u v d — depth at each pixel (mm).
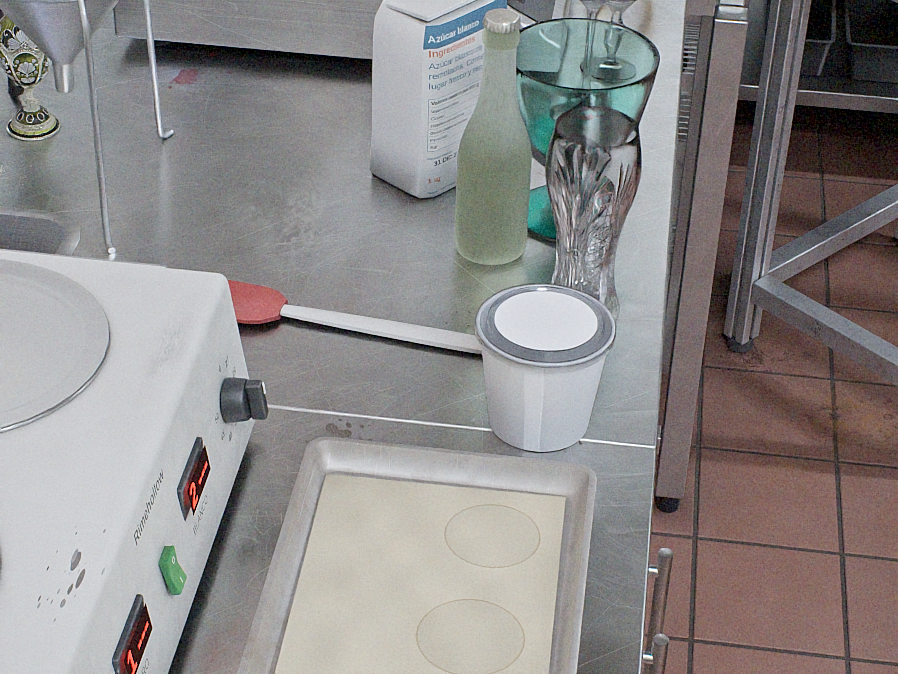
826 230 3002
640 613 1209
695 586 2538
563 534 1265
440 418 1364
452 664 1163
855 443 2792
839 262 3184
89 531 1056
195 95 1738
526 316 1316
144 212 1575
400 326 1438
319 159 1653
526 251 1544
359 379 1399
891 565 2582
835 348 2799
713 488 2701
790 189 3370
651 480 1315
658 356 1433
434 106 1553
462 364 1417
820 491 2703
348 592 1212
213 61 1792
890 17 3476
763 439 2795
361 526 1263
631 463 1329
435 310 1473
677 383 2518
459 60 1548
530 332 1301
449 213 1588
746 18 2212
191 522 1181
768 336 3005
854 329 2786
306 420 1358
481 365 1417
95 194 1596
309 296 1484
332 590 1213
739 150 3476
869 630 2479
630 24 1880
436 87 1543
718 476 2723
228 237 1548
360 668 1158
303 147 1668
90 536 1053
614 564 1245
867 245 3229
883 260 3192
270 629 1178
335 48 1770
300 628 1184
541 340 1294
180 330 1212
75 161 1638
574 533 1264
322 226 1566
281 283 1497
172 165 1637
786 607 2510
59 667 973
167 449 1137
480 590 1217
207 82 1759
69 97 1728
